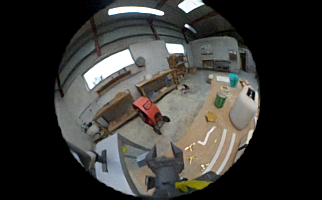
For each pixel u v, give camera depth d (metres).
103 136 1.136
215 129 0.165
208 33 2.397
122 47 1.255
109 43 1.006
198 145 0.156
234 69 1.246
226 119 0.154
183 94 1.920
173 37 2.377
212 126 0.188
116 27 0.746
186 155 0.142
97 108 1.253
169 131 1.035
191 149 0.150
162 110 1.650
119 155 0.177
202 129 0.210
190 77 2.993
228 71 1.756
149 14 0.837
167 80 2.420
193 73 3.203
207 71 2.976
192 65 3.875
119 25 0.801
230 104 0.189
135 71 1.789
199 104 1.280
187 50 3.124
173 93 2.210
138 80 1.938
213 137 0.141
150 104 0.929
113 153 0.179
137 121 1.580
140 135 1.138
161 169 0.061
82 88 0.780
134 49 1.507
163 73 1.758
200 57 3.341
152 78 1.637
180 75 2.784
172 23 1.763
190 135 0.218
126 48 1.421
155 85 2.388
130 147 0.880
